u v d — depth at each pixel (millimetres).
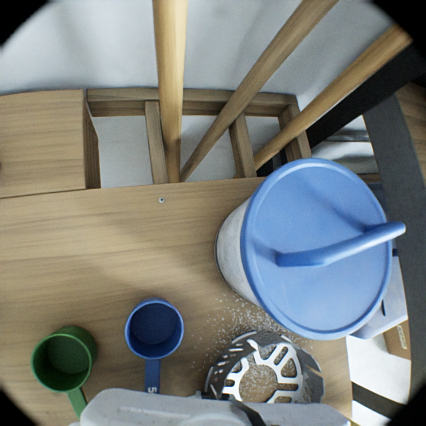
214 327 259
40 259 225
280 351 273
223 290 269
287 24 191
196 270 265
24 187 232
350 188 191
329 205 182
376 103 272
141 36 232
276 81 342
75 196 245
